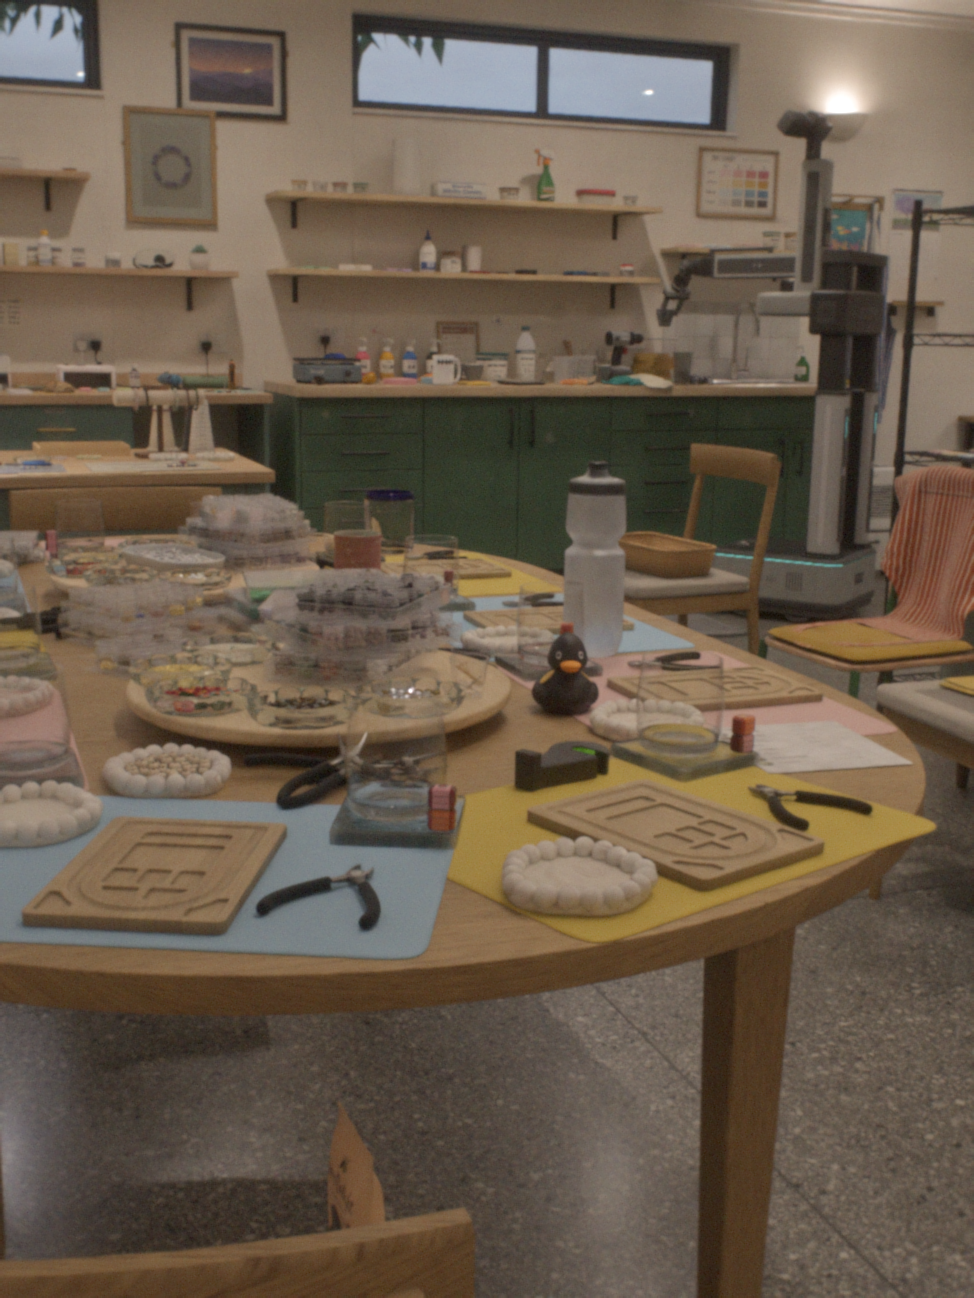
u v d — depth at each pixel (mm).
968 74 7042
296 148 6042
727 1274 1459
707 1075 1449
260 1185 2005
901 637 3280
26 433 5361
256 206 6035
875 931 2883
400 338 6356
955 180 7137
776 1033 1412
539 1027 2469
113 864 1070
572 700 1525
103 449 4274
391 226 6243
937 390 7350
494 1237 1898
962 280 7268
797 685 1639
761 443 6409
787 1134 2151
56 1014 2490
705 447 4501
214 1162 2058
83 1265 554
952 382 7371
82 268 5676
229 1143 2107
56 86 5791
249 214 6032
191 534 2261
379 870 1092
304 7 5939
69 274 5798
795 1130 2162
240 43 5873
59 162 5745
